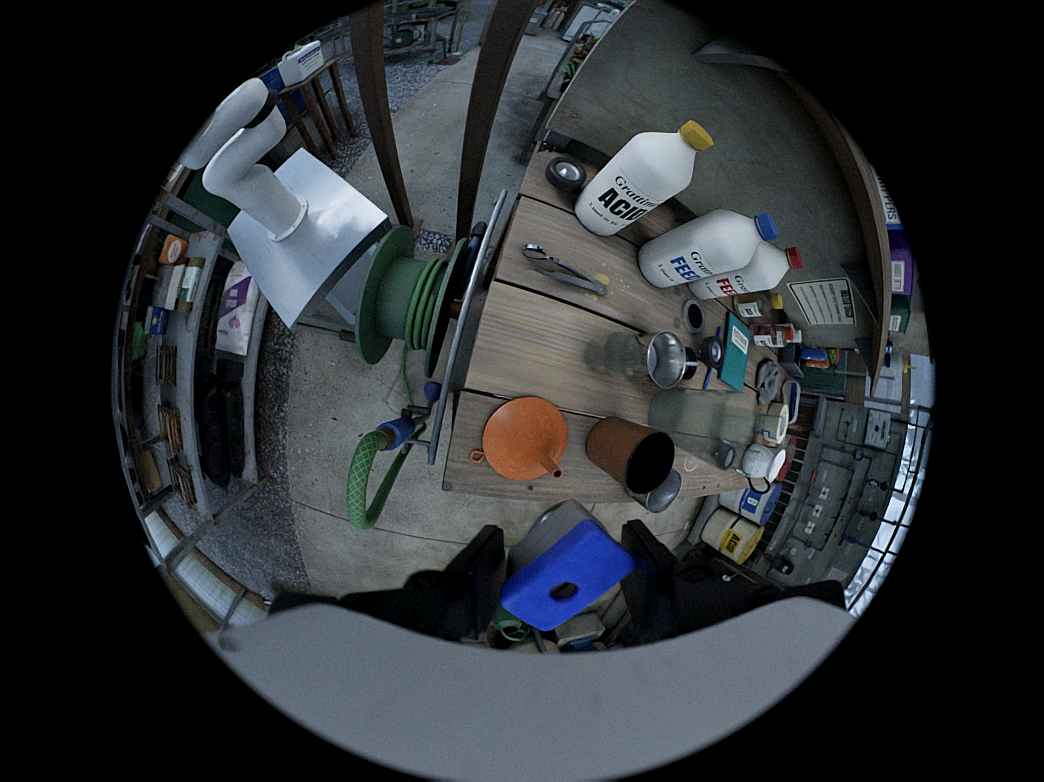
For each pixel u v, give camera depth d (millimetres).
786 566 857
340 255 391
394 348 1067
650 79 118
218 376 576
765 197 211
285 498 939
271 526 898
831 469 859
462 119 979
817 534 756
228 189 108
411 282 473
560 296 344
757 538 1256
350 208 380
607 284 362
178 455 281
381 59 132
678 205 411
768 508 1210
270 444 907
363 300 396
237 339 653
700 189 289
